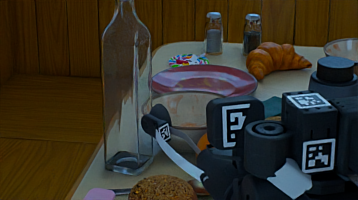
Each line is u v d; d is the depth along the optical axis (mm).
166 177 1119
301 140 741
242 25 2383
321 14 2337
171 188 1094
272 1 2345
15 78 2506
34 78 2506
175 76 1617
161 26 2421
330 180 747
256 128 757
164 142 942
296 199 772
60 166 1963
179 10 2395
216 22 1747
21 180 1897
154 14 2411
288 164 742
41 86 2445
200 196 1199
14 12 2474
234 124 827
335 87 1304
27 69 2532
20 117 2232
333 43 1652
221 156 828
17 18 2479
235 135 830
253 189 762
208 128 839
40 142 2086
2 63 2440
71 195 1203
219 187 835
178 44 1839
